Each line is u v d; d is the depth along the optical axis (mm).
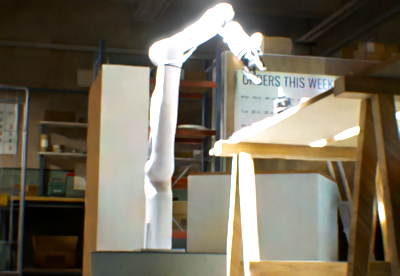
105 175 4982
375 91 2077
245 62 3150
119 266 2761
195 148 9902
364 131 2128
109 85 5060
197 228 4901
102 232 4933
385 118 2041
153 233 2971
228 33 3202
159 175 2985
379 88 2081
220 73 6363
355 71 6612
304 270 3106
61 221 9445
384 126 2032
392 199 1966
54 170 9503
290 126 2858
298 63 6515
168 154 3003
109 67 5075
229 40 3194
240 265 3348
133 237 4970
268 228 4771
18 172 9412
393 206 1960
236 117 6340
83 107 9672
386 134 2025
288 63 6496
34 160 9469
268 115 6399
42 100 9579
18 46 9601
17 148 9445
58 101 9618
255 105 6387
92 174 5390
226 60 6384
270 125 2843
